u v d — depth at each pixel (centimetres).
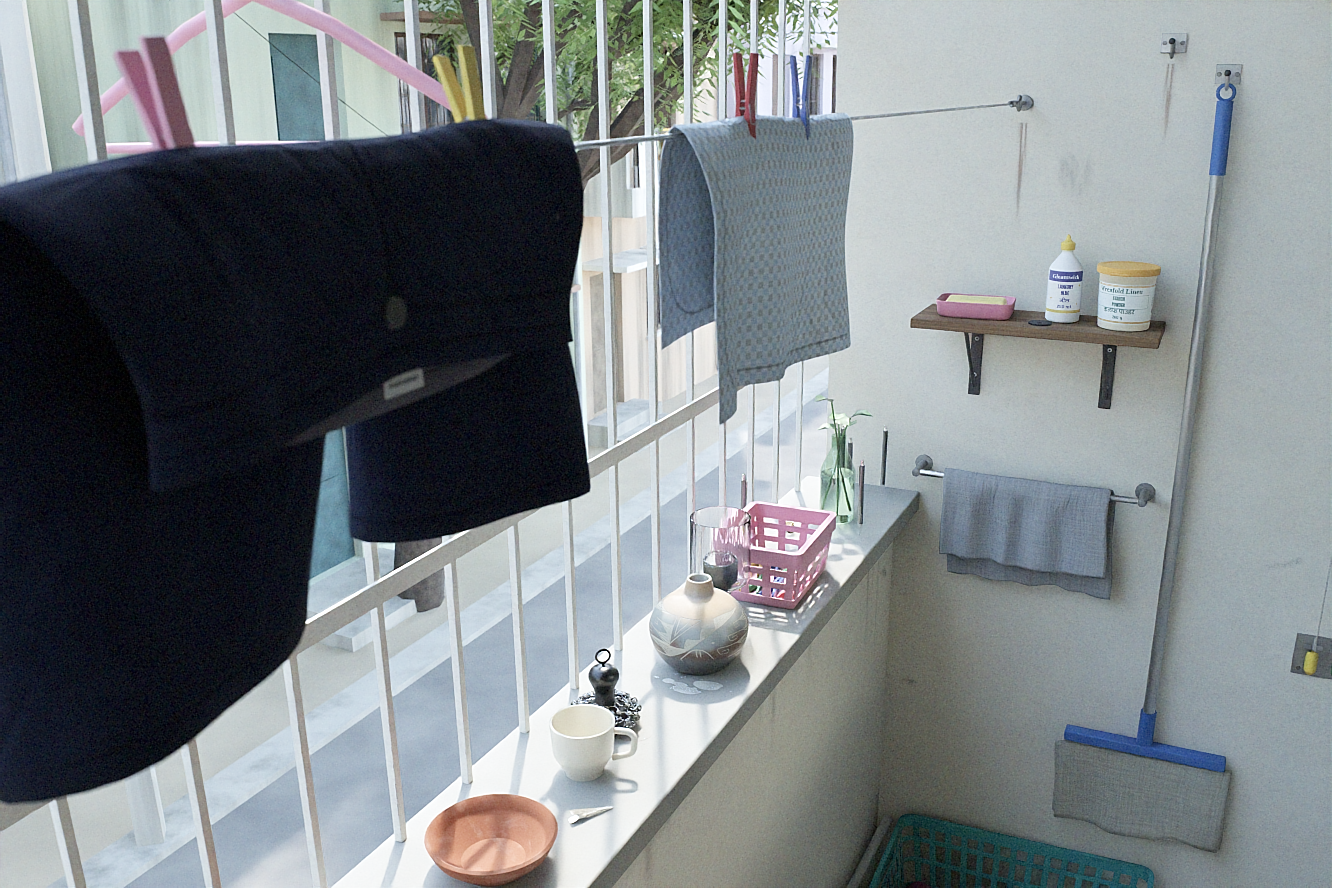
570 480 71.1
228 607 48.3
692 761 140.2
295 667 106.8
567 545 150.9
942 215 214.2
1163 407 205.9
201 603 47.0
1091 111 197.7
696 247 91.4
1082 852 234.6
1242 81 185.9
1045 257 208.0
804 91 102.3
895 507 222.5
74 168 40.0
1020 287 211.5
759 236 95.6
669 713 150.9
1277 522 202.4
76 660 42.4
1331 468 195.9
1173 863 228.7
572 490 71.3
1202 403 202.7
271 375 46.5
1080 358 210.1
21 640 41.2
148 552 44.5
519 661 143.5
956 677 239.0
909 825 248.7
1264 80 184.4
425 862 122.0
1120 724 225.8
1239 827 220.5
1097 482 214.9
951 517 221.8
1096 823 229.7
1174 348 202.3
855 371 230.4
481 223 59.0
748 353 98.0
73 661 42.3
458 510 65.6
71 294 41.6
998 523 218.1
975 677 237.0
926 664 241.2
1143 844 230.5
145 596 44.3
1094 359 209.1
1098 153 199.1
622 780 136.4
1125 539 215.5
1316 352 192.1
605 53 143.2
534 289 62.9
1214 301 197.2
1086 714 228.4
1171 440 206.8
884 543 210.5
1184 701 218.8
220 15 89.6
